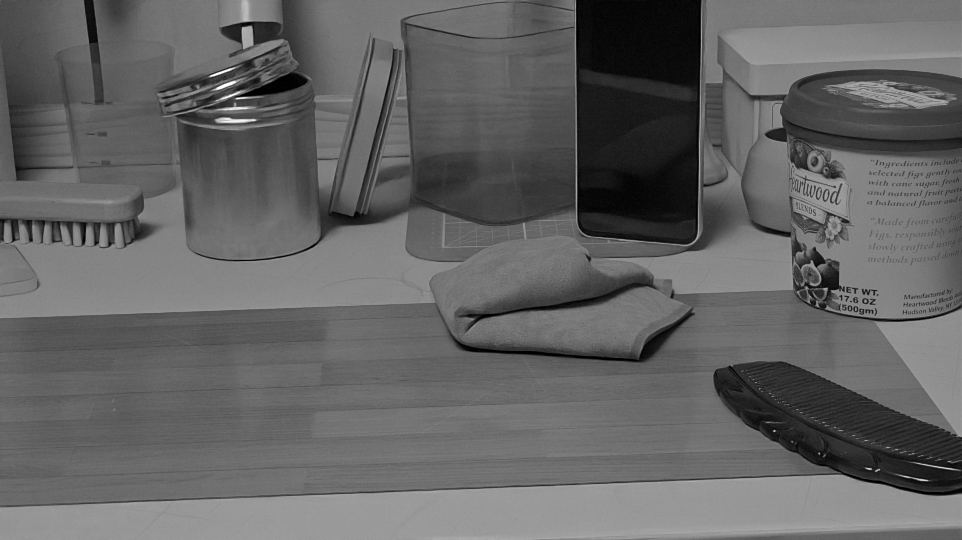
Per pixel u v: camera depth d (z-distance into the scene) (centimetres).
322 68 131.8
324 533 70.9
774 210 106.0
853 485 74.0
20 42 130.2
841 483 74.2
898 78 97.3
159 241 109.3
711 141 128.0
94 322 95.1
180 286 100.9
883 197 90.0
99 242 108.2
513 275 89.3
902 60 114.3
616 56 102.5
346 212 110.8
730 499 73.0
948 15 132.6
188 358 89.6
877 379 84.8
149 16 130.0
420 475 75.7
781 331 91.4
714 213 112.3
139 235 110.6
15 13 129.5
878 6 132.1
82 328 94.2
